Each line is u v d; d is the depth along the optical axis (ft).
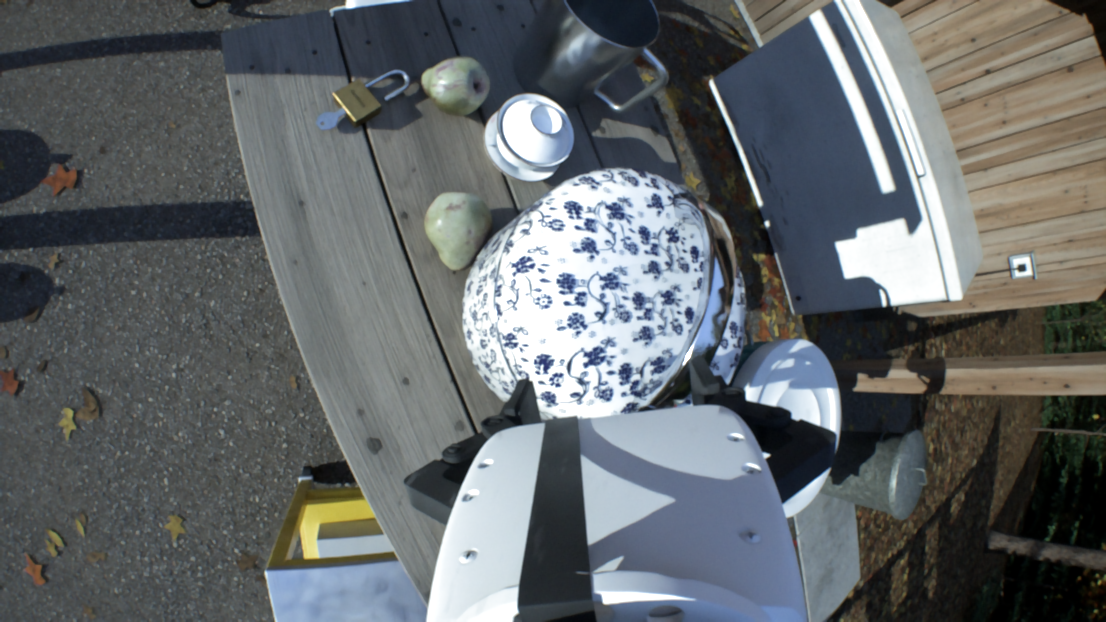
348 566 1.881
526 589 0.217
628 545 0.289
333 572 1.843
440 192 1.639
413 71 1.627
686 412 0.498
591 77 1.616
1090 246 3.341
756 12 6.676
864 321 7.251
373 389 1.473
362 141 1.524
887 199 4.382
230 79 1.311
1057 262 3.858
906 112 3.760
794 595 0.227
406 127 1.600
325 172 1.459
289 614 1.711
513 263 1.056
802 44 4.507
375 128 1.548
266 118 1.371
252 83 1.349
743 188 6.223
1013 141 3.951
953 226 3.958
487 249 1.392
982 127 4.291
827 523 6.608
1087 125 2.914
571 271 1.018
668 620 0.214
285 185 1.394
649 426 0.474
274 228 1.370
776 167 5.636
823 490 6.032
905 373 3.759
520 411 0.649
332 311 1.438
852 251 5.055
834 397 1.567
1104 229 3.077
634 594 0.206
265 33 1.370
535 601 0.208
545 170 1.763
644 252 1.096
